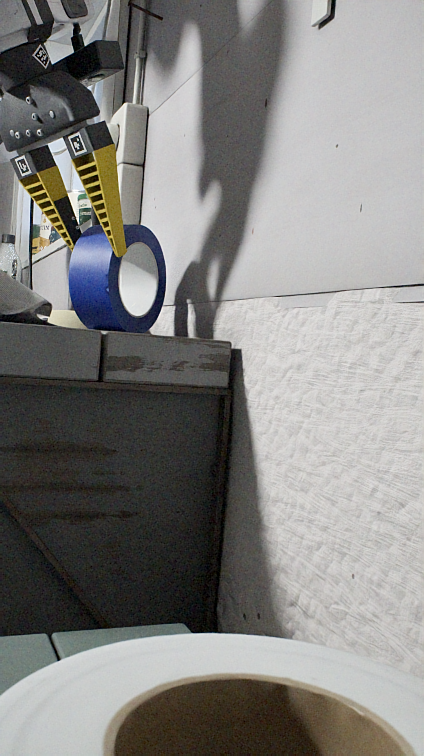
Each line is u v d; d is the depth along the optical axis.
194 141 0.821
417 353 0.438
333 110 0.538
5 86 0.678
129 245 0.752
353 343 0.501
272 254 0.619
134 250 0.797
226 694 0.225
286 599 0.569
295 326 0.581
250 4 0.695
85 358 0.621
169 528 0.676
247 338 0.662
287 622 0.566
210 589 0.683
